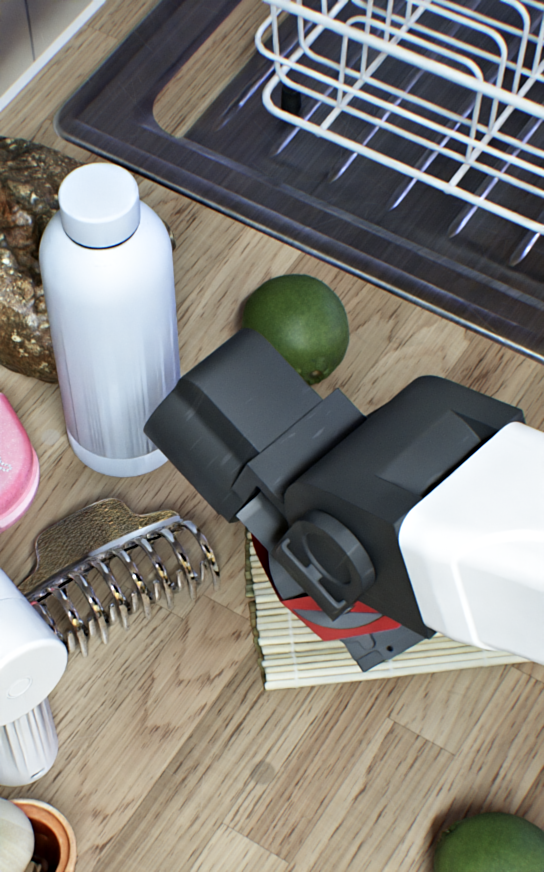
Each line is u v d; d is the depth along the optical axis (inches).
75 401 39.81
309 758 37.97
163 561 40.73
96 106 48.28
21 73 48.79
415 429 25.03
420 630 25.18
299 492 25.36
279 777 37.78
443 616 24.36
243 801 37.54
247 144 47.59
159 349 38.36
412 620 25.18
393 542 24.08
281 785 37.68
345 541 24.73
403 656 38.67
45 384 43.56
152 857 36.99
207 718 38.59
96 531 39.98
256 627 39.57
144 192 46.68
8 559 40.99
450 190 45.03
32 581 39.55
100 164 35.95
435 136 47.37
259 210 45.94
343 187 46.60
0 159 43.04
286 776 37.78
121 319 36.86
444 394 25.38
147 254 36.23
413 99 46.77
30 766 37.33
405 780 37.59
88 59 49.37
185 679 39.12
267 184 46.47
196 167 46.91
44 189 42.24
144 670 39.29
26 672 33.92
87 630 39.67
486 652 38.63
